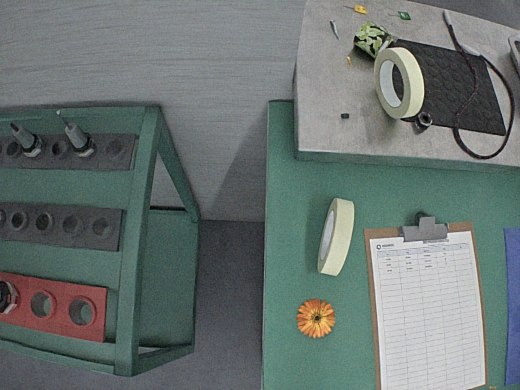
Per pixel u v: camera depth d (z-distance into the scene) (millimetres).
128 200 632
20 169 642
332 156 591
